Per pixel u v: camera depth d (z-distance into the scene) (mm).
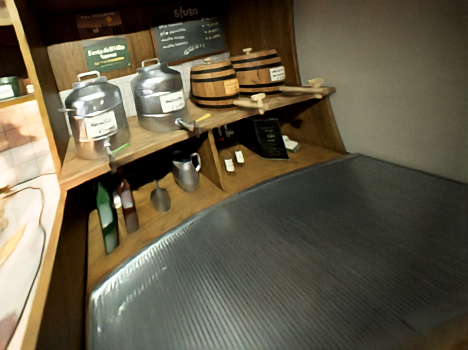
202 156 718
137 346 397
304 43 836
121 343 404
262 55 739
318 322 406
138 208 656
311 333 407
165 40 940
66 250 378
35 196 628
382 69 717
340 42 763
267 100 732
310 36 818
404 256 498
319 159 786
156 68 634
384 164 736
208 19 1031
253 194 622
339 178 677
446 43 646
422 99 690
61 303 327
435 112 685
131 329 424
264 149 798
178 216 598
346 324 408
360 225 545
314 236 516
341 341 394
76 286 421
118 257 530
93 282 500
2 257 456
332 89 780
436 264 493
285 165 761
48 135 506
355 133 806
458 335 429
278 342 388
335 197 611
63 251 359
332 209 581
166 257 490
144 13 914
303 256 493
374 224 550
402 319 419
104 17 840
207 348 384
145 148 529
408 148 739
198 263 472
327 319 410
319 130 845
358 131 798
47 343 273
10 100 521
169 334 410
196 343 389
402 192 637
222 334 393
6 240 500
